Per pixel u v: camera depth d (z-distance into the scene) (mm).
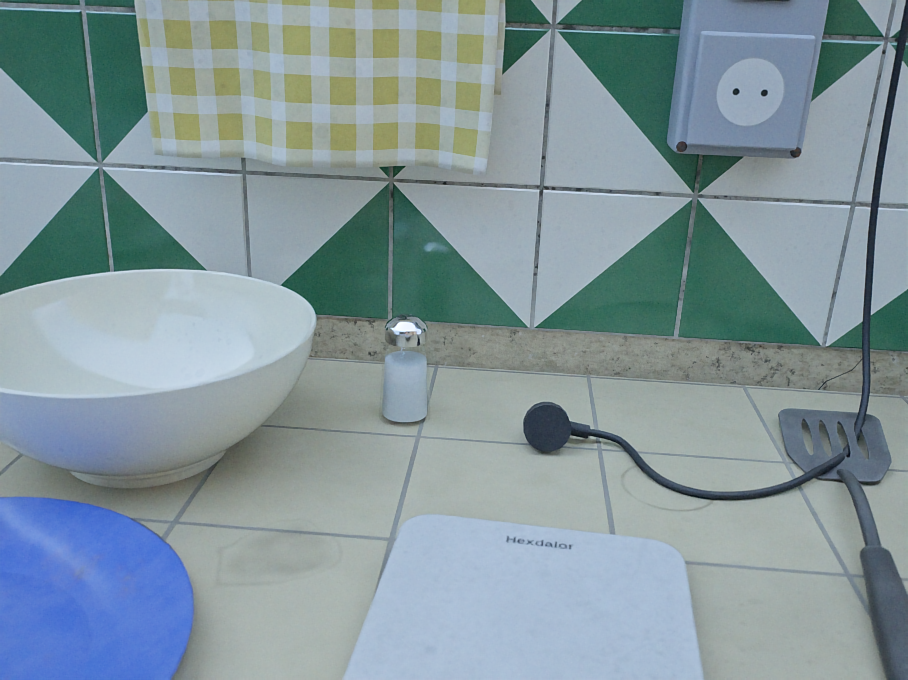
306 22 650
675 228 749
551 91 718
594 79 711
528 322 791
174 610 452
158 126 701
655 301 774
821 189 727
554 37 703
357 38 659
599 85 712
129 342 713
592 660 427
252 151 704
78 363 687
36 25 732
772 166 723
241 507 576
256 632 464
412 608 459
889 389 788
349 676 411
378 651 428
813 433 688
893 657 443
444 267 779
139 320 719
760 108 662
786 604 501
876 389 789
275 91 669
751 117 665
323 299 800
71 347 689
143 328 719
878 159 689
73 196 784
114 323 712
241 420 557
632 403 749
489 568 493
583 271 770
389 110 688
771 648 466
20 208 792
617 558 507
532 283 779
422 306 794
